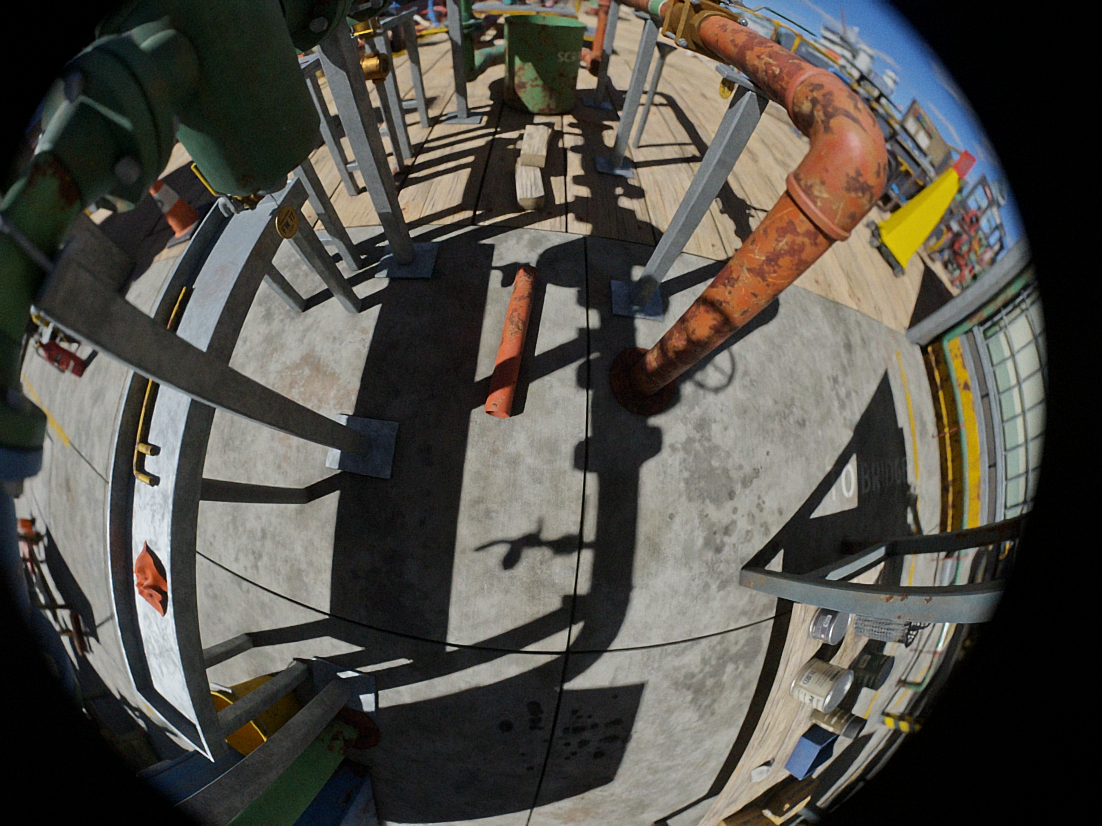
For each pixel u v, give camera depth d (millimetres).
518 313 797
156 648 198
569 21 909
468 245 950
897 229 885
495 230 972
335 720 444
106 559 503
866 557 390
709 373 811
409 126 1249
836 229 194
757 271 321
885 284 1032
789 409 772
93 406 745
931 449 670
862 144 112
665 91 1561
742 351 836
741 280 353
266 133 220
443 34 2155
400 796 356
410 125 1252
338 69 340
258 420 355
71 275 74
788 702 280
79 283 84
